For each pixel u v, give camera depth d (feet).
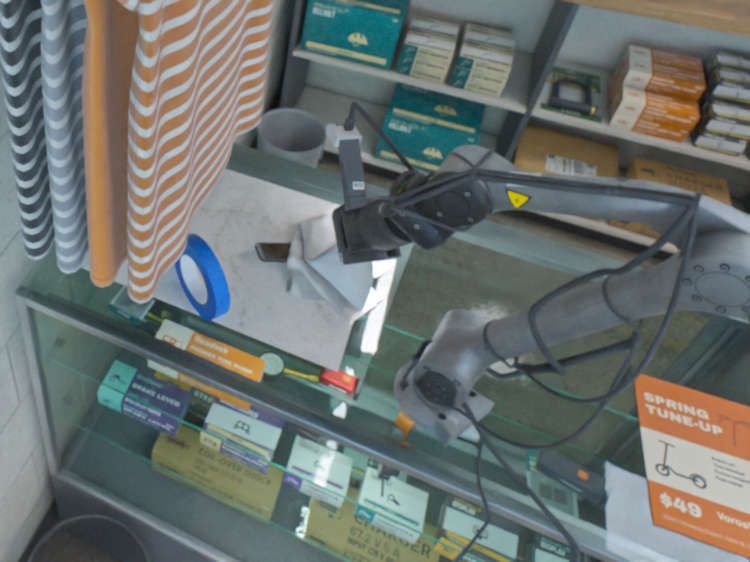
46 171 2.862
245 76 3.356
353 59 7.847
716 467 2.920
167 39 2.258
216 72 2.776
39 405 4.408
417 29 7.658
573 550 2.715
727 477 2.888
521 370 2.686
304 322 3.492
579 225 7.838
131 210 2.535
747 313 1.976
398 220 2.657
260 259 3.701
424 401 3.086
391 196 2.612
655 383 3.211
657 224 2.120
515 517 2.834
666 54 7.016
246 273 3.730
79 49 2.464
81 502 5.101
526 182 2.252
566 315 2.437
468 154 2.471
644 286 2.186
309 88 9.576
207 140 2.990
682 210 2.057
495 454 2.954
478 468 2.920
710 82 6.745
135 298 2.833
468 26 7.929
